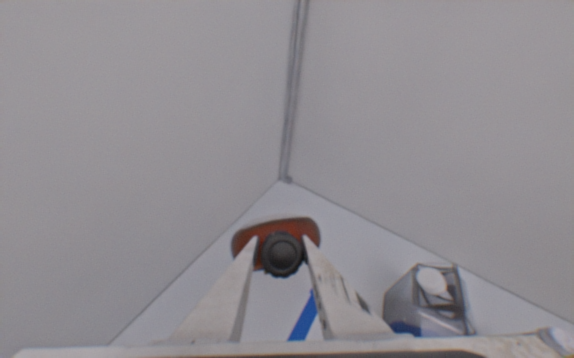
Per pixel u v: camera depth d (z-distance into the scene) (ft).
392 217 1.691
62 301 0.802
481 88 1.005
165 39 0.719
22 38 0.473
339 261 1.540
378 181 1.588
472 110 1.066
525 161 1.056
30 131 0.544
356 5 1.103
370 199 1.718
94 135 0.664
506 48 0.897
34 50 0.494
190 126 0.958
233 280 0.368
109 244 0.866
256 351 0.170
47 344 0.824
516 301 1.421
